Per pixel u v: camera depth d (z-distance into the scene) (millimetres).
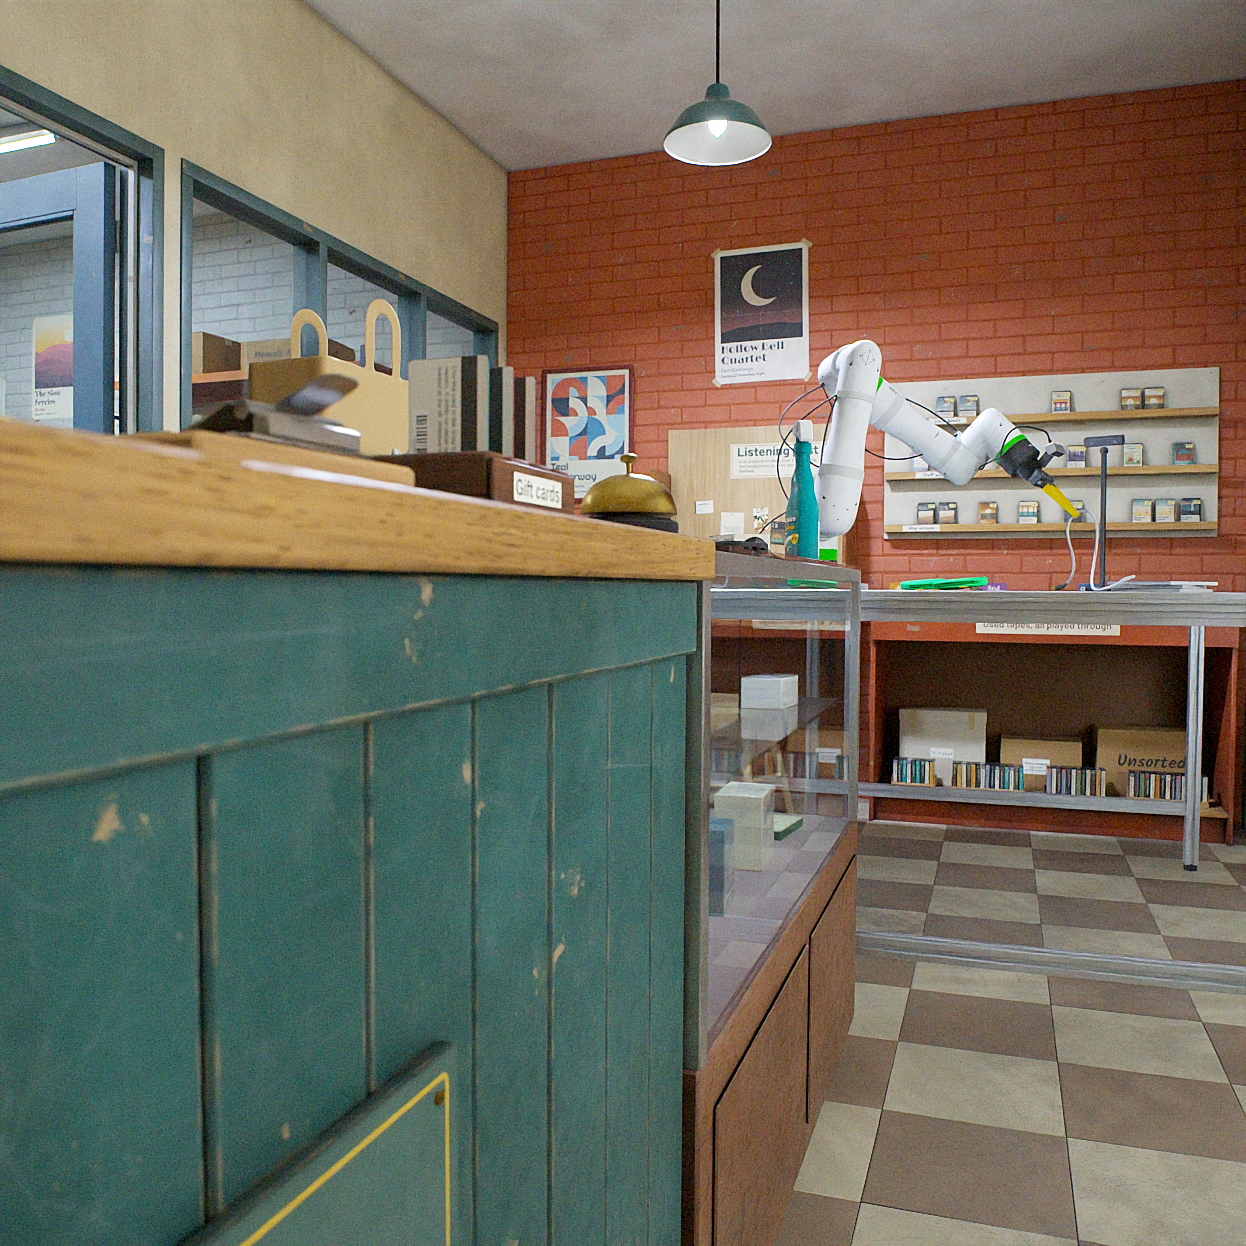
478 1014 577
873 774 4155
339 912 451
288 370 1140
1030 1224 1498
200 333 5173
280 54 3469
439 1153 514
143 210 2957
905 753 4332
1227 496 4109
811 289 4624
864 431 2796
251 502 359
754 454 4705
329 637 428
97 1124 329
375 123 4009
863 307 4552
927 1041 2125
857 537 4590
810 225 4616
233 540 350
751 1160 1162
